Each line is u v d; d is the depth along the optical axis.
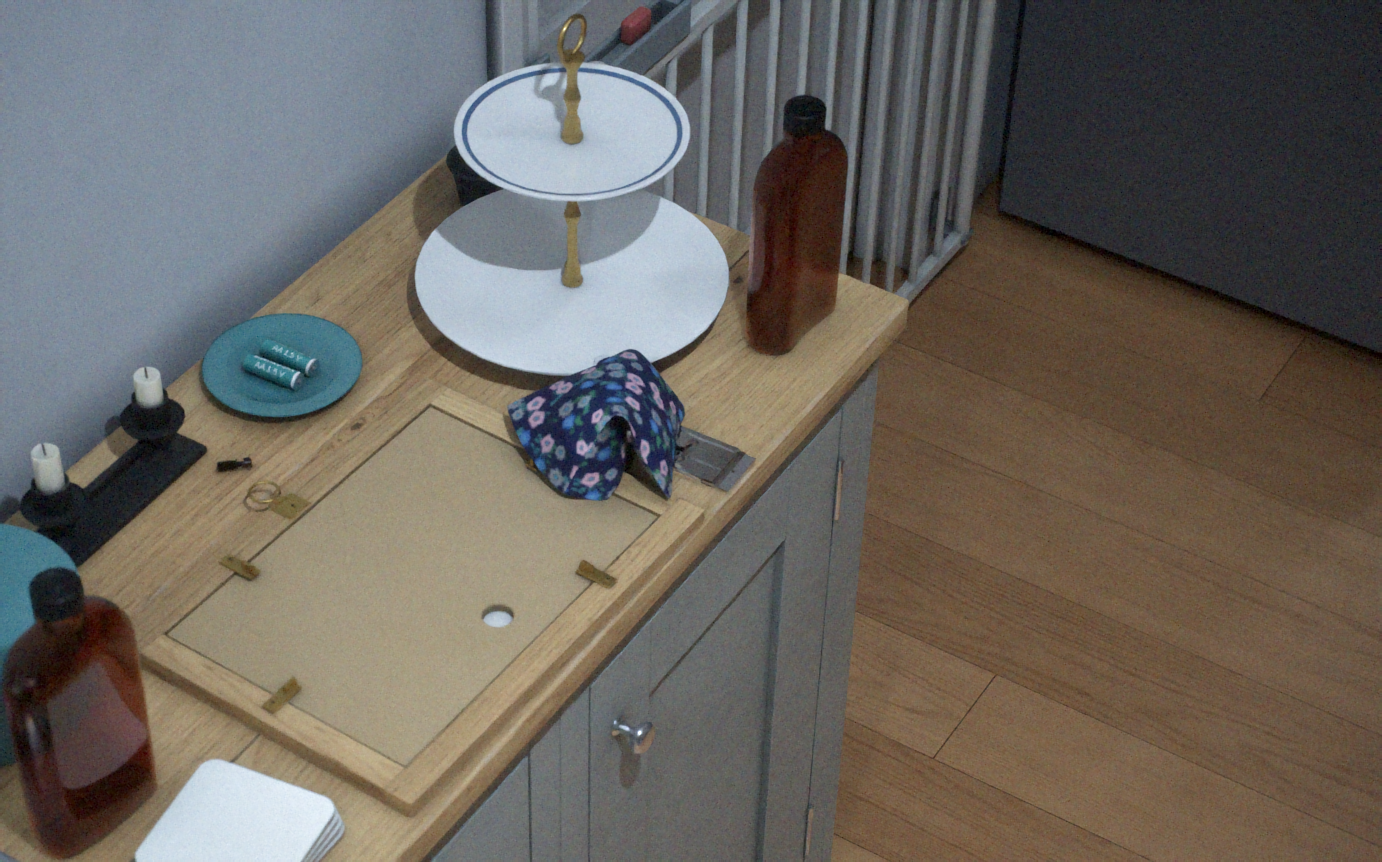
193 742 1.852
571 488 2.009
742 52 2.711
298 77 2.159
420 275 2.174
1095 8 3.325
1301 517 3.214
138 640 1.899
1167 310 3.497
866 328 2.197
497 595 1.942
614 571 1.961
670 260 2.210
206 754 1.844
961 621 3.074
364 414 2.105
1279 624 3.082
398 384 2.133
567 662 1.915
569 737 1.995
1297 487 3.253
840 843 2.831
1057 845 2.835
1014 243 3.594
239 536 1.979
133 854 1.779
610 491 2.016
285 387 2.118
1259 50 3.232
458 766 1.832
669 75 2.597
